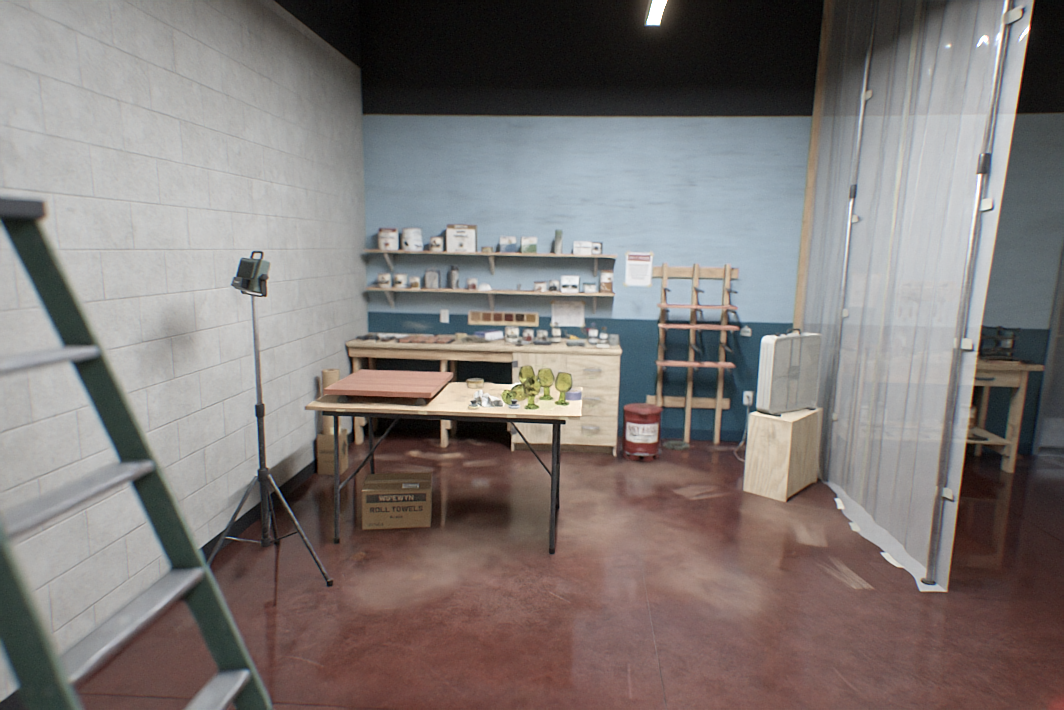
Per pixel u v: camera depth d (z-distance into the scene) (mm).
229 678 1748
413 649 2824
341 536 3884
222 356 3645
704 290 5759
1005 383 5168
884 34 5328
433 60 5610
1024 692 2669
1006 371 5153
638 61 5491
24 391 2396
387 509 3977
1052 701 2625
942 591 3420
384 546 3765
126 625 1477
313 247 4792
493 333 5726
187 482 3369
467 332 5977
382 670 2685
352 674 2659
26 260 1591
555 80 5563
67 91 2554
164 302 3141
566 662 2755
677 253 5724
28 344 2406
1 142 2284
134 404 2960
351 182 5515
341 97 5253
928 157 5453
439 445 5659
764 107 5479
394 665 2717
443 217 5821
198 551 1739
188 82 3288
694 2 5388
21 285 2370
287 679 2627
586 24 5474
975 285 5591
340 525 4033
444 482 4784
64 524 2598
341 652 2798
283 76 4273
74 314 1610
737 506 4454
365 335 5853
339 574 3444
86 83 2645
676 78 5491
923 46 5323
